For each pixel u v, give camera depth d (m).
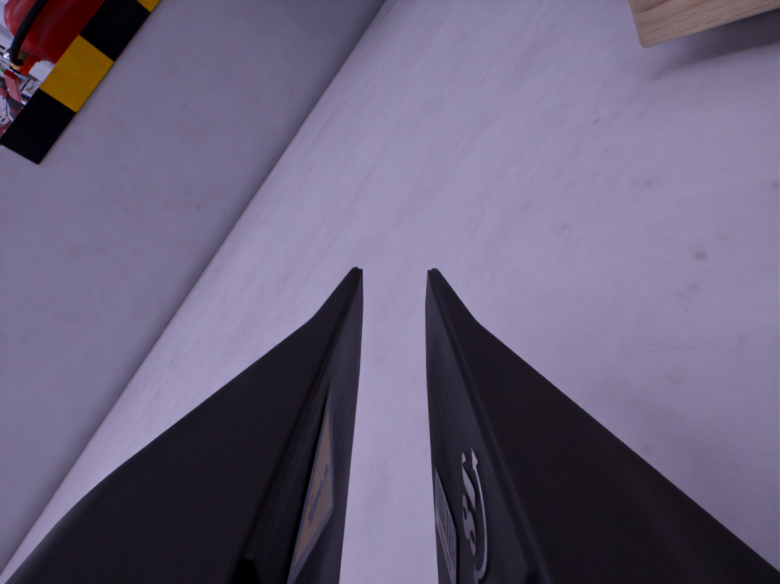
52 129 0.739
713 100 0.193
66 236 0.797
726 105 0.187
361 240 0.403
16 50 0.800
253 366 0.053
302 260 0.499
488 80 0.378
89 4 0.857
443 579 0.068
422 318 0.270
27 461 0.862
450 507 0.061
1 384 0.800
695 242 0.165
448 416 0.062
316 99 1.012
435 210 0.328
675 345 0.152
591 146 0.236
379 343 0.291
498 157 0.301
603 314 0.178
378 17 0.994
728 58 0.199
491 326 0.222
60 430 0.882
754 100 0.178
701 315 0.150
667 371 0.149
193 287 0.956
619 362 0.163
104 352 0.891
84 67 0.741
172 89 0.832
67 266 0.811
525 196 0.257
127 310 0.894
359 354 0.088
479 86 0.386
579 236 0.210
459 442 0.054
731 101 0.186
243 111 0.922
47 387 0.847
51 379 0.847
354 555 0.211
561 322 0.192
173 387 0.634
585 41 0.295
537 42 0.347
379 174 0.458
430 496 0.195
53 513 0.808
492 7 0.467
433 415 0.078
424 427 0.220
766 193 0.155
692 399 0.139
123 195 0.833
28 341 0.807
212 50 0.854
